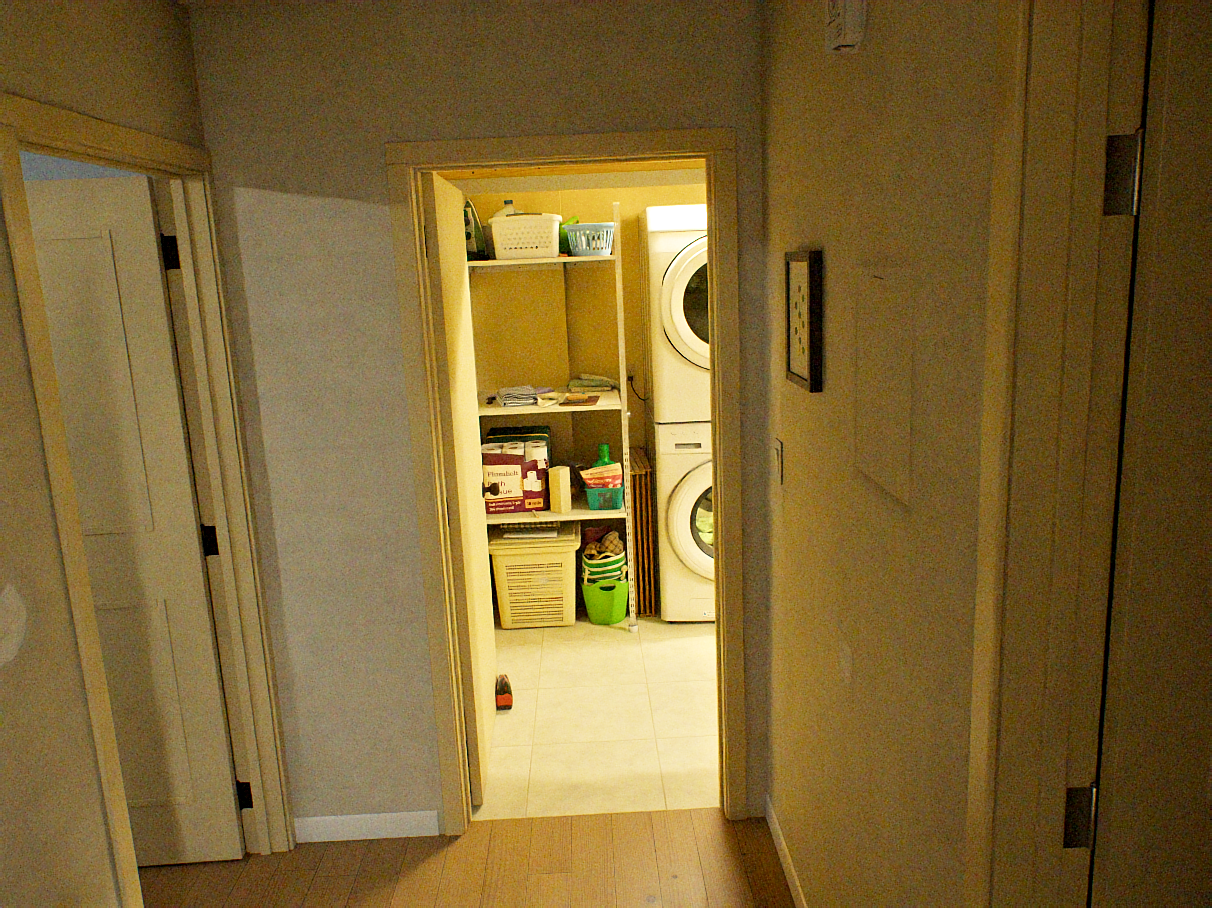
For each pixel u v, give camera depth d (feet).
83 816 5.759
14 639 5.159
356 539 8.930
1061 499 3.658
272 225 8.322
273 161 8.212
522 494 14.340
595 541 14.822
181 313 8.307
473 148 8.185
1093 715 3.891
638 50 8.090
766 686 9.332
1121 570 3.679
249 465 8.741
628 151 8.218
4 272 5.235
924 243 4.486
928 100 4.347
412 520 8.904
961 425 4.148
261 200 8.277
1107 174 3.442
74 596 5.719
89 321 8.146
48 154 6.133
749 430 8.796
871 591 5.627
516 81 8.120
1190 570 3.613
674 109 8.196
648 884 8.673
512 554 14.452
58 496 5.592
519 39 8.051
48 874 5.371
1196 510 3.564
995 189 3.603
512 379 15.898
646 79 8.140
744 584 9.108
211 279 8.253
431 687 9.257
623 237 15.812
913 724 4.985
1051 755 3.884
